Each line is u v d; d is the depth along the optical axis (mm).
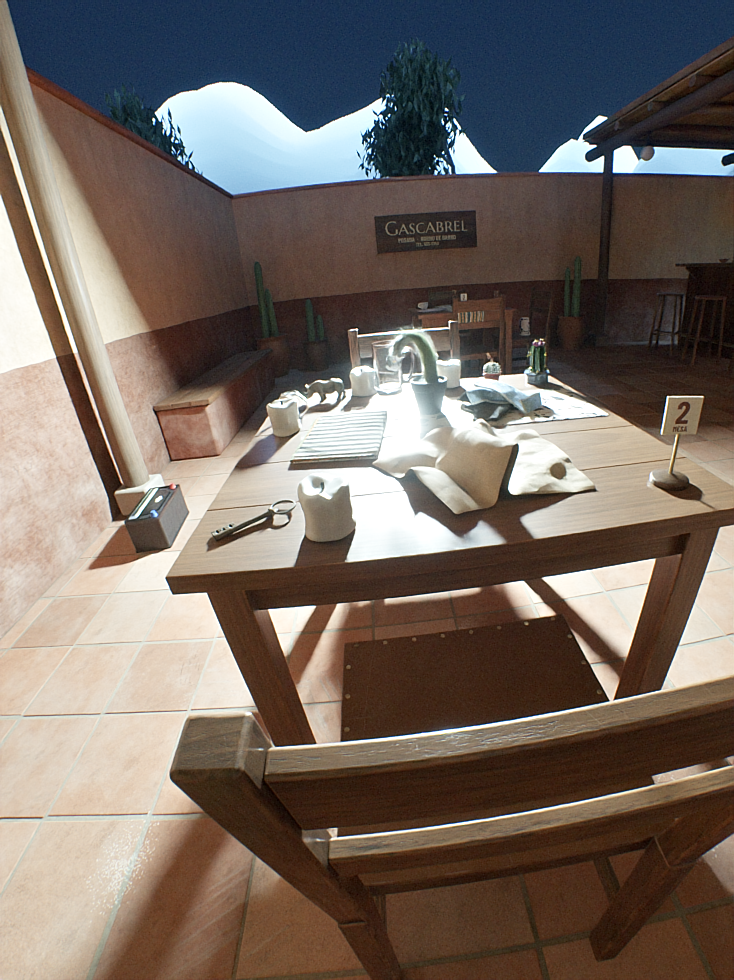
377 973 474
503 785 196
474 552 518
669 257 5287
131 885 708
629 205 4973
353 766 173
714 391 3387
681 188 4910
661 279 5410
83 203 2009
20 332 1581
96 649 1298
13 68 1343
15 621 1422
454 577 594
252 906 680
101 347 1869
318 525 536
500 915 648
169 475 2638
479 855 276
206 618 1428
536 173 4722
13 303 1547
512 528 545
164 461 2768
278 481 731
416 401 988
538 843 274
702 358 4594
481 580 601
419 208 4850
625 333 5709
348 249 4991
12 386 1527
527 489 609
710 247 5257
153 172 2782
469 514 586
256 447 894
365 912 362
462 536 540
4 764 931
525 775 192
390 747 180
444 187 4765
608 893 543
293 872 238
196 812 838
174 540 1904
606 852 427
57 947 618
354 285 5184
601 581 1445
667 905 630
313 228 4849
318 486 554
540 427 868
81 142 1988
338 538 547
